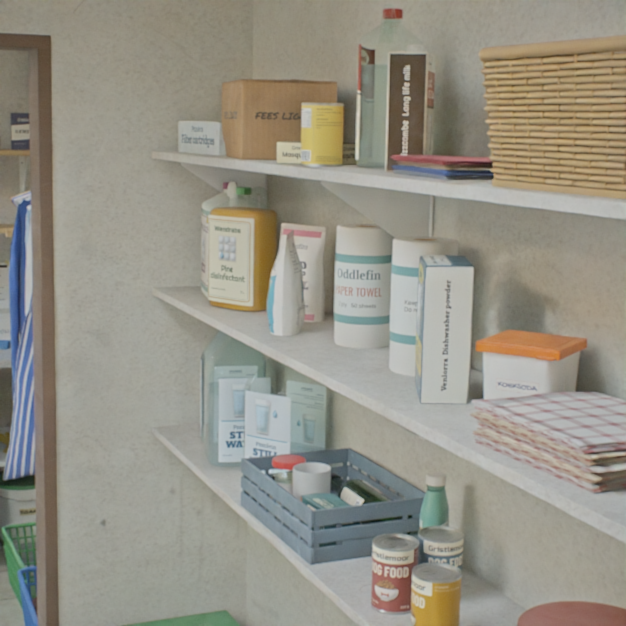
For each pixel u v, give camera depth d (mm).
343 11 2528
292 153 2217
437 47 2158
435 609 1784
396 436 2377
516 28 1915
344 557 2156
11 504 5302
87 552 3083
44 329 2948
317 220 2705
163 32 2957
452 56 2109
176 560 3180
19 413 3138
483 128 2022
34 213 2975
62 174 2915
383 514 2174
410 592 1925
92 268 2978
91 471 3055
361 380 1969
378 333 2251
